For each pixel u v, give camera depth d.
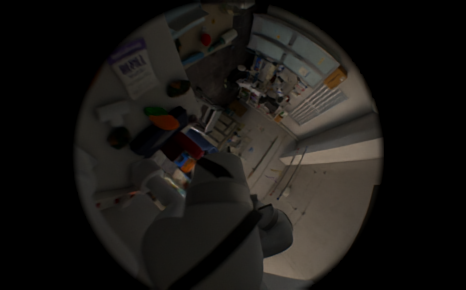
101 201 0.157
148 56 0.116
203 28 0.237
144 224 0.326
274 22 0.712
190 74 1.141
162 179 0.342
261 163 3.206
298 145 3.234
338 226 0.674
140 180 0.281
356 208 0.582
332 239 0.628
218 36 0.322
